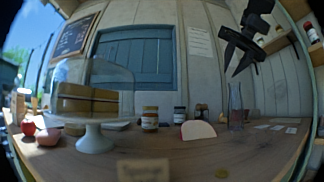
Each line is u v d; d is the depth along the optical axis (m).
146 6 0.696
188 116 0.617
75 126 0.229
